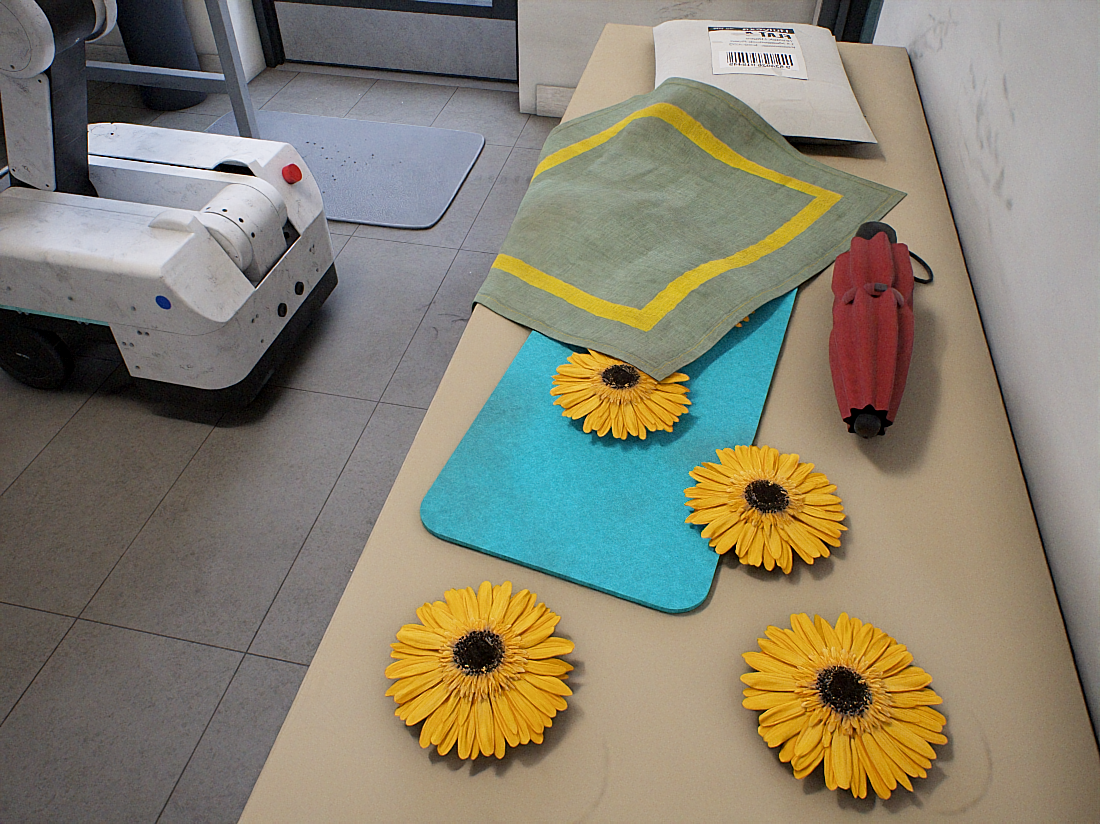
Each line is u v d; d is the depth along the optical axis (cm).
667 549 48.4
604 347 59.7
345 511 153.4
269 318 168.9
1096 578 44.0
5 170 169.0
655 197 77.9
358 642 44.4
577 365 58.5
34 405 173.6
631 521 49.9
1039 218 58.4
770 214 76.6
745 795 38.7
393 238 221.4
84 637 134.2
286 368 182.7
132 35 261.7
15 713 124.8
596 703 42.0
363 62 301.2
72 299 152.8
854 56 105.1
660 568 47.5
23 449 164.4
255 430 168.7
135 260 145.3
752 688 41.6
